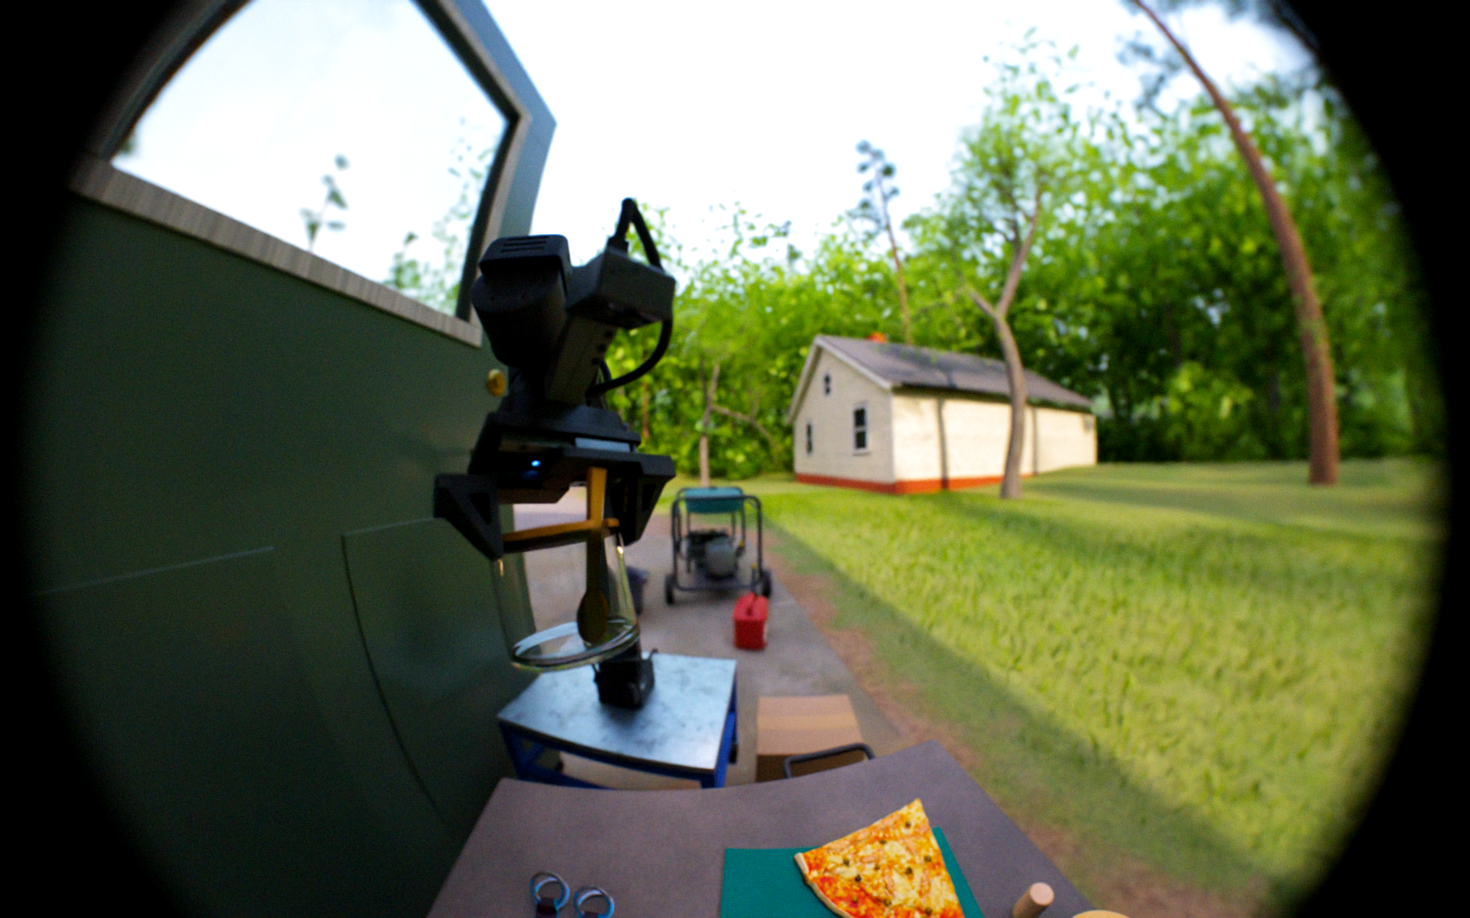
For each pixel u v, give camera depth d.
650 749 0.445
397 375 0.390
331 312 0.258
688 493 2.223
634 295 0.136
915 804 0.235
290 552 0.215
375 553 0.344
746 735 0.927
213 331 0.109
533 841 0.199
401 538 0.397
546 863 0.178
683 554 3.236
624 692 0.539
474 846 0.172
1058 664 0.938
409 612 0.390
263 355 0.175
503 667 0.600
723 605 2.030
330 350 0.268
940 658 1.185
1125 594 1.194
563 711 0.516
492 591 0.610
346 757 0.208
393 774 0.266
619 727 0.492
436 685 0.409
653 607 1.994
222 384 0.130
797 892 0.166
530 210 0.672
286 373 0.209
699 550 2.444
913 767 0.297
